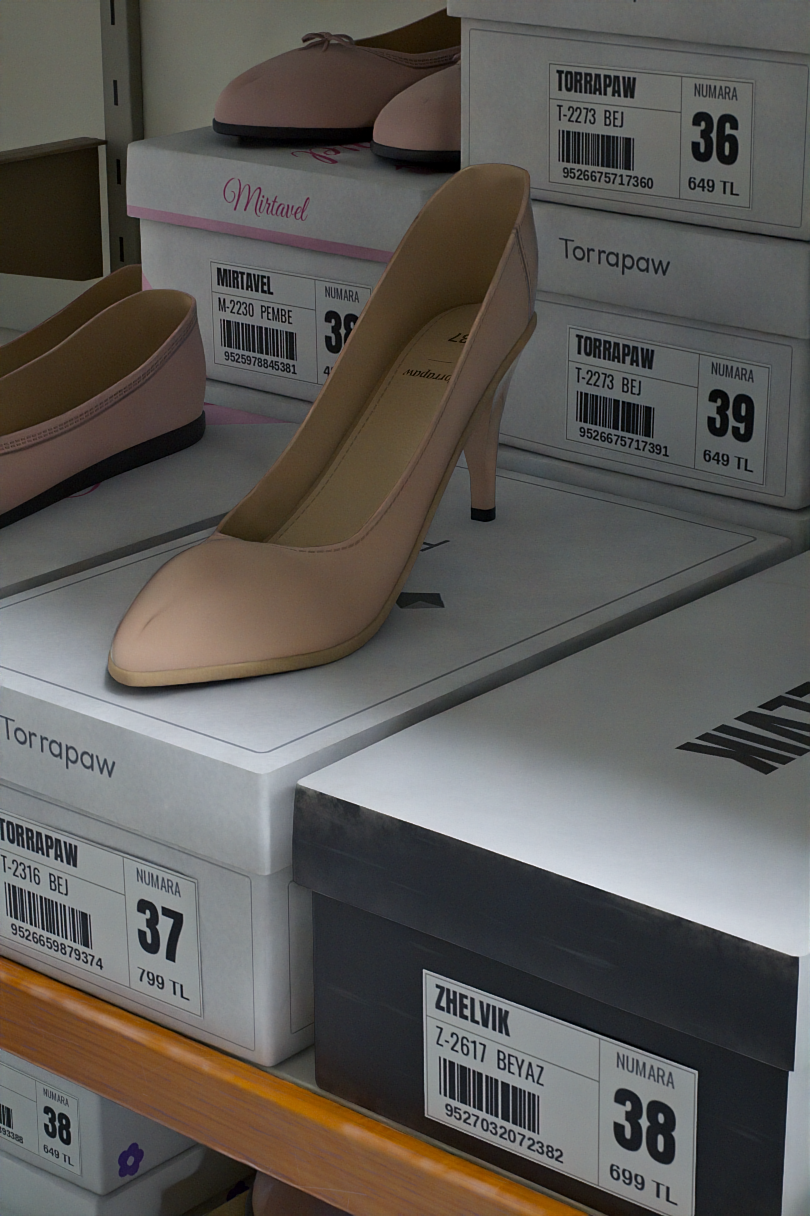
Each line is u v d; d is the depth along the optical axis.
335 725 0.865
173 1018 0.895
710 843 0.779
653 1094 0.764
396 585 0.950
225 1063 0.876
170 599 0.903
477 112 1.127
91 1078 0.918
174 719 0.870
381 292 1.020
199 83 1.671
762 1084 0.737
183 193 1.244
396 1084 0.834
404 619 0.959
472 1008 0.803
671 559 1.021
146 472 1.131
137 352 1.192
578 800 0.809
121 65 1.695
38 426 1.081
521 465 1.155
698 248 1.064
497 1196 0.803
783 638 0.940
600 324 1.110
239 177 1.218
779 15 1.015
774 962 0.718
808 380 1.056
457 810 0.802
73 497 1.098
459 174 1.038
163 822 0.865
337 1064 0.850
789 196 1.038
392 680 0.903
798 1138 0.742
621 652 0.927
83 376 1.175
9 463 1.065
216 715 0.873
